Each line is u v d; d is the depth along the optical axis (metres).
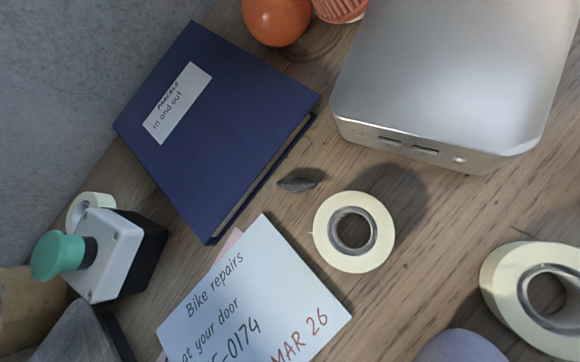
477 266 0.145
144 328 0.219
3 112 0.217
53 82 0.230
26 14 0.195
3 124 0.222
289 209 0.197
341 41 0.218
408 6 0.150
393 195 0.172
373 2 0.160
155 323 0.217
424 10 0.146
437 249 0.155
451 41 0.136
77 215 0.266
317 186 0.193
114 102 0.278
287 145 0.207
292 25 0.204
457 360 0.107
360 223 0.175
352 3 0.182
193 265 0.217
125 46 0.255
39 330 0.245
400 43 0.146
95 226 0.204
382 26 0.154
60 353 0.208
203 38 0.259
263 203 0.207
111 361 0.187
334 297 0.166
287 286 0.178
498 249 0.140
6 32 0.193
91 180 0.300
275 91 0.207
